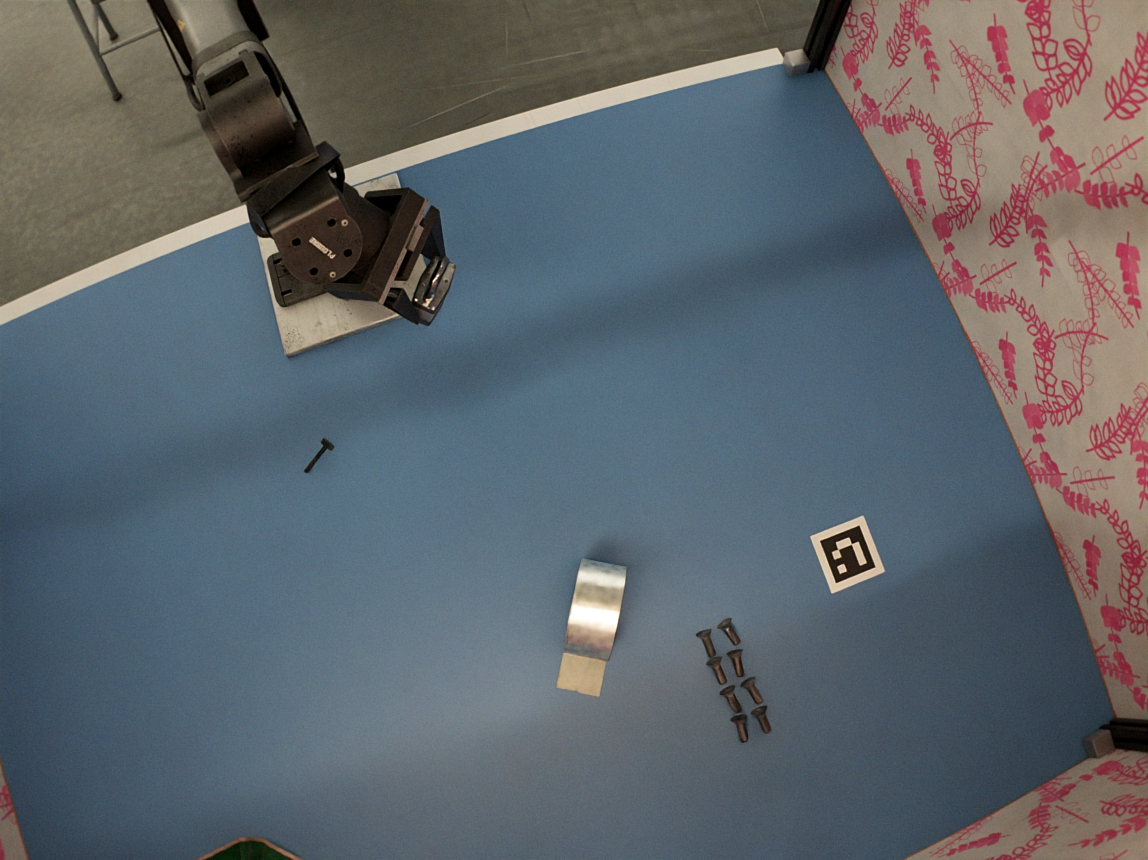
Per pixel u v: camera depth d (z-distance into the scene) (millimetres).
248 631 930
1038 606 937
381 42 2225
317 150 587
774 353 1020
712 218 1068
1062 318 821
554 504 971
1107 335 754
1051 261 807
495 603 942
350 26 2243
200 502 970
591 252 1055
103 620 930
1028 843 738
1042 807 811
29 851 849
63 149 2150
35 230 2080
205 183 2108
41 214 2093
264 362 1016
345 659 924
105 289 1045
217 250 1058
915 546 958
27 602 933
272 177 573
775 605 941
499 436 992
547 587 947
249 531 961
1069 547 928
